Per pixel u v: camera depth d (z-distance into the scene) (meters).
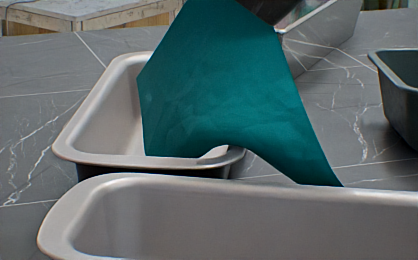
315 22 1.163
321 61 1.230
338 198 0.701
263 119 0.764
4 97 1.096
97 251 0.687
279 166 0.769
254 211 0.711
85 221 0.667
